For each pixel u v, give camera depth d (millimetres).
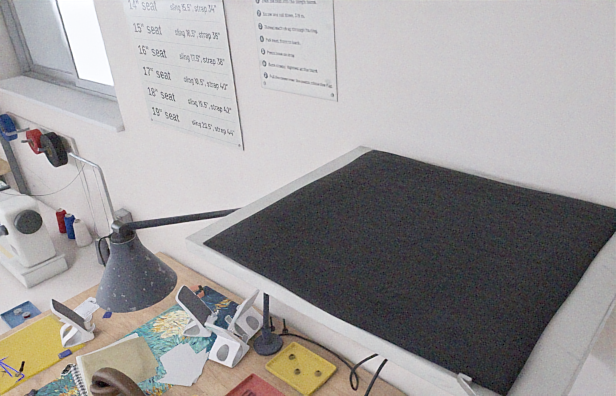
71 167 2106
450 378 458
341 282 577
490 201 729
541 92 711
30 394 1242
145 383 1253
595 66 653
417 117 866
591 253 604
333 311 542
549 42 679
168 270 976
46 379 1289
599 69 651
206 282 1617
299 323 1387
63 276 1948
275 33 1011
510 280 562
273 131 1138
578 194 733
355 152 947
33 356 1365
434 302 539
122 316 1493
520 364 454
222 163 1329
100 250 1827
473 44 750
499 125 773
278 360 1290
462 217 695
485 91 766
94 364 1305
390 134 920
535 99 721
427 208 724
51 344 1402
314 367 1261
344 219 712
